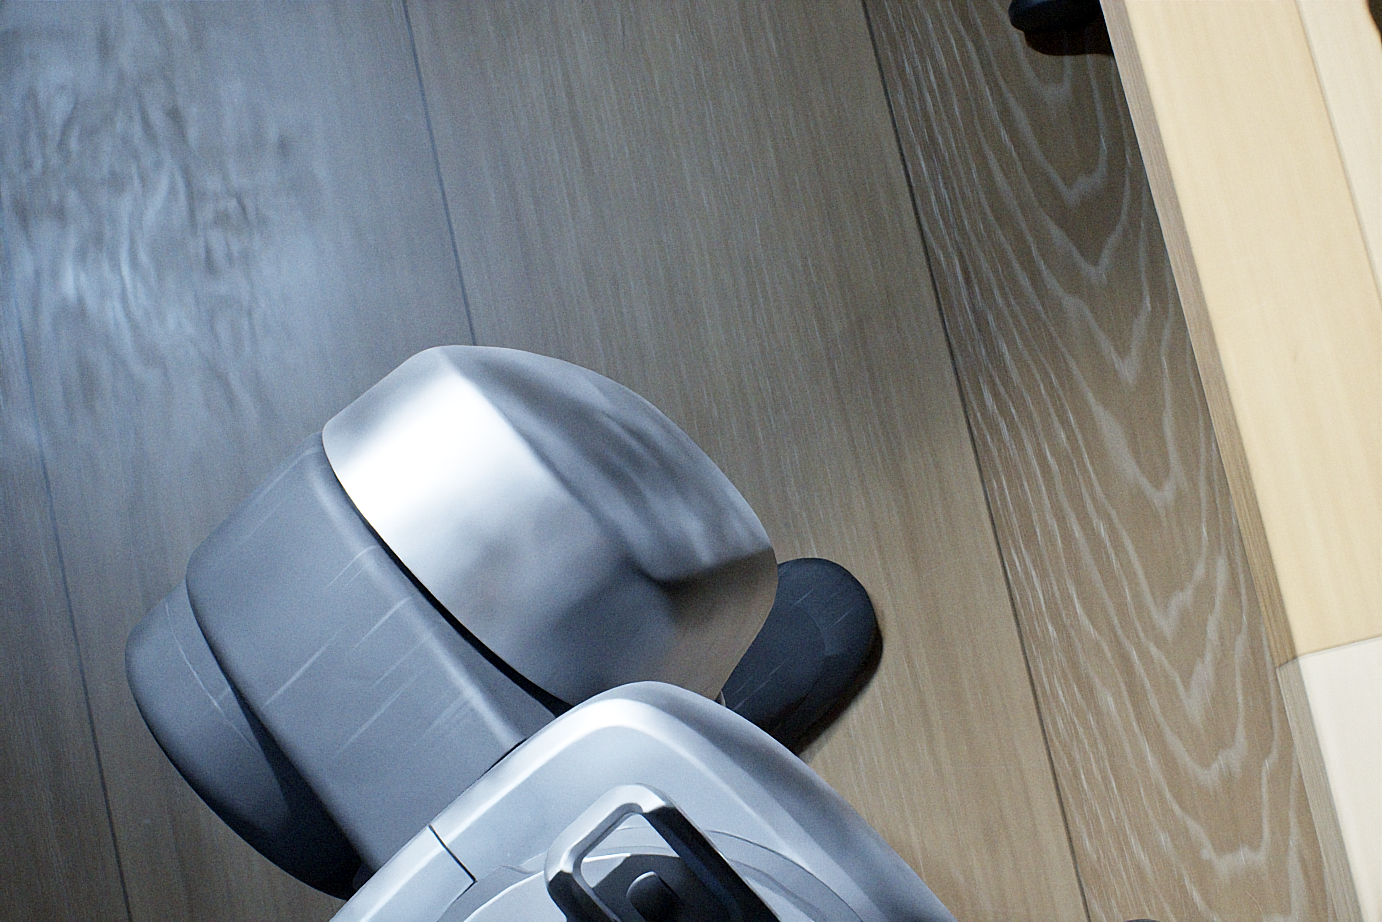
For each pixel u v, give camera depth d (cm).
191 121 129.5
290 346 127.4
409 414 55.2
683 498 60.3
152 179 129.1
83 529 126.4
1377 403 33.0
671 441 64.0
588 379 62.5
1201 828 121.9
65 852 123.9
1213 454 124.7
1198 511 124.3
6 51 130.6
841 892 46.7
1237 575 123.8
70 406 127.4
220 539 55.7
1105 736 122.8
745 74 128.7
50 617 125.7
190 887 123.4
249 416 126.9
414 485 54.0
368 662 52.4
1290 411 33.1
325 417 126.8
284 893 123.1
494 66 129.3
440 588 53.3
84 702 125.0
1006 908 121.7
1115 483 124.7
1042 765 122.7
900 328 126.3
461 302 127.4
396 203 128.4
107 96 129.9
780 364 126.3
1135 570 124.0
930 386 125.8
